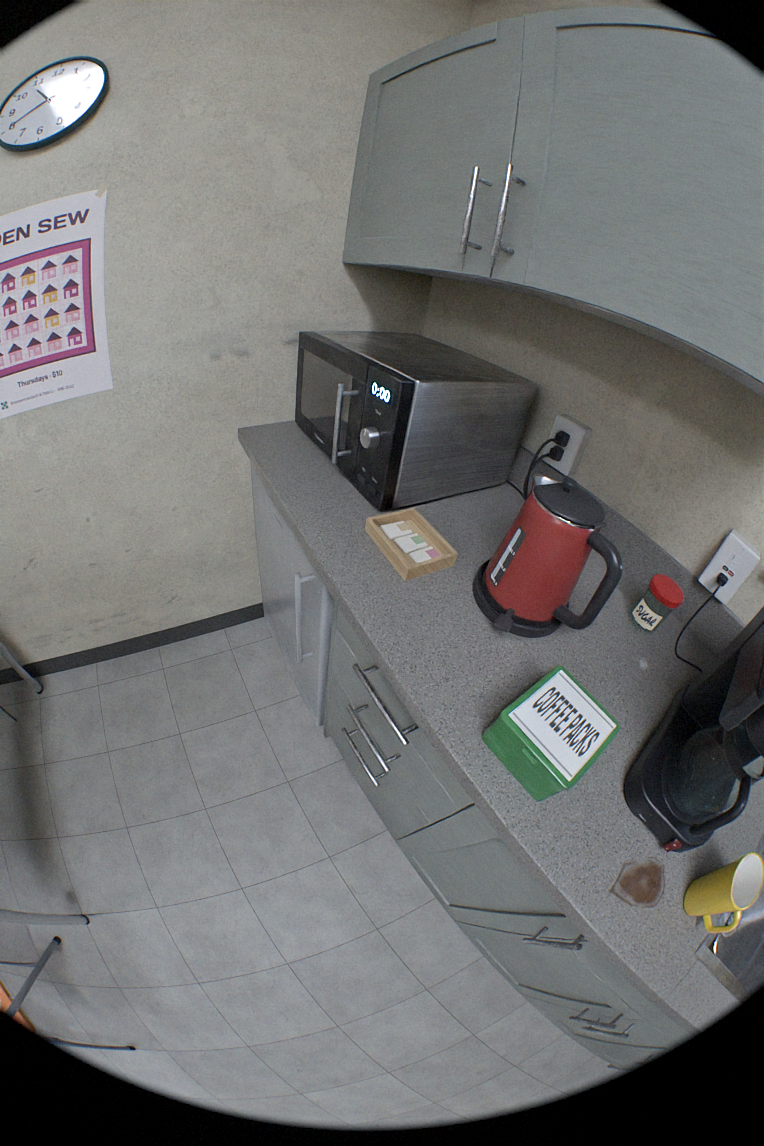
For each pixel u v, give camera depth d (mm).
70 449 812
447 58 305
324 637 863
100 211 492
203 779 1024
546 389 829
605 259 345
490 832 431
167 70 277
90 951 356
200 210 622
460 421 723
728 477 490
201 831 874
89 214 481
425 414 668
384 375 637
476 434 770
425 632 561
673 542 627
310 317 955
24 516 819
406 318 1096
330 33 324
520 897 391
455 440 750
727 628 510
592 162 275
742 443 448
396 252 682
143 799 906
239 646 1490
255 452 941
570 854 291
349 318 1011
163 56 230
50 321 592
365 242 761
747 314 211
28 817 670
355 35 344
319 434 945
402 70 396
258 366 975
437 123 438
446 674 504
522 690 489
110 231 542
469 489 876
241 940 590
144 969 387
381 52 413
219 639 1500
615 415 688
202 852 815
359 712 805
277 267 817
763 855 226
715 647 536
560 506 475
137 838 787
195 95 377
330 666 908
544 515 487
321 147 622
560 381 787
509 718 378
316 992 466
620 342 619
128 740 1062
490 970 529
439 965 566
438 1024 352
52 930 350
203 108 417
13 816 639
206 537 1234
